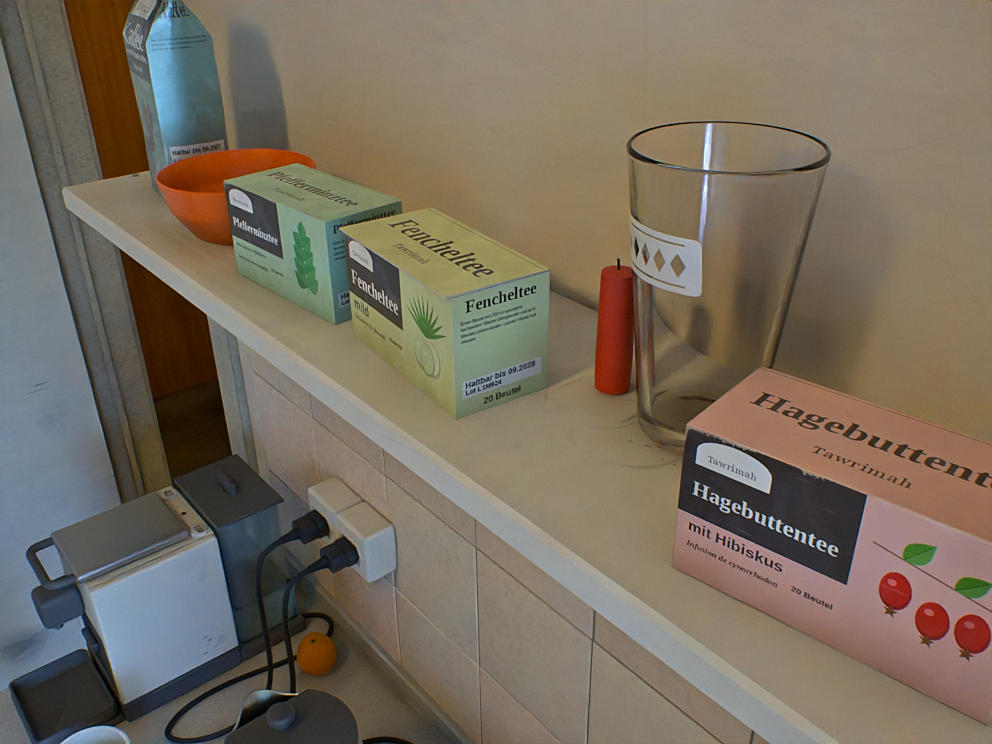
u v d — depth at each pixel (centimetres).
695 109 50.2
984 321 41.4
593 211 59.0
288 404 110.2
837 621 33.6
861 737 30.8
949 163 40.4
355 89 76.9
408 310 50.4
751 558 35.3
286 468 117.9
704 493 35.7
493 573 83.6
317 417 104.4
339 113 80.2
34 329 184.4
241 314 61.6
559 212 61.7
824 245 46.6
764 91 46.5
